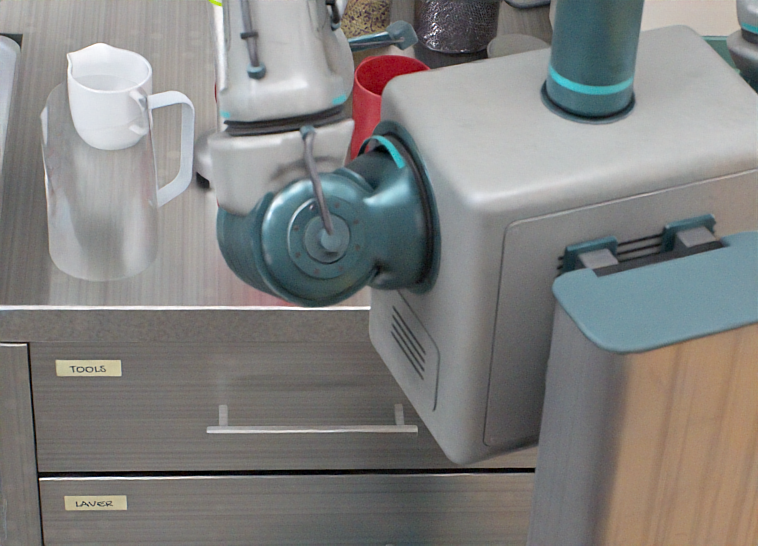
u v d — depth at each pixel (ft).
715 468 5.018
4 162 6.997
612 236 4.925
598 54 4.853
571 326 4.724
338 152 4.833
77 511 7.018
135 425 6.812
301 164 4.810
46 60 7.471
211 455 6.931
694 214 5.009
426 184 4.904
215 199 6.950
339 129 4.825
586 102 4.933
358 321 6.633
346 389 6.820
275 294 4.848
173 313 6.528
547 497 5.058
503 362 5.021
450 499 7.180
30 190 6.892
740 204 5.060
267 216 4.781
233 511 7.099
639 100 5.051
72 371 6.640
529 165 4.805
